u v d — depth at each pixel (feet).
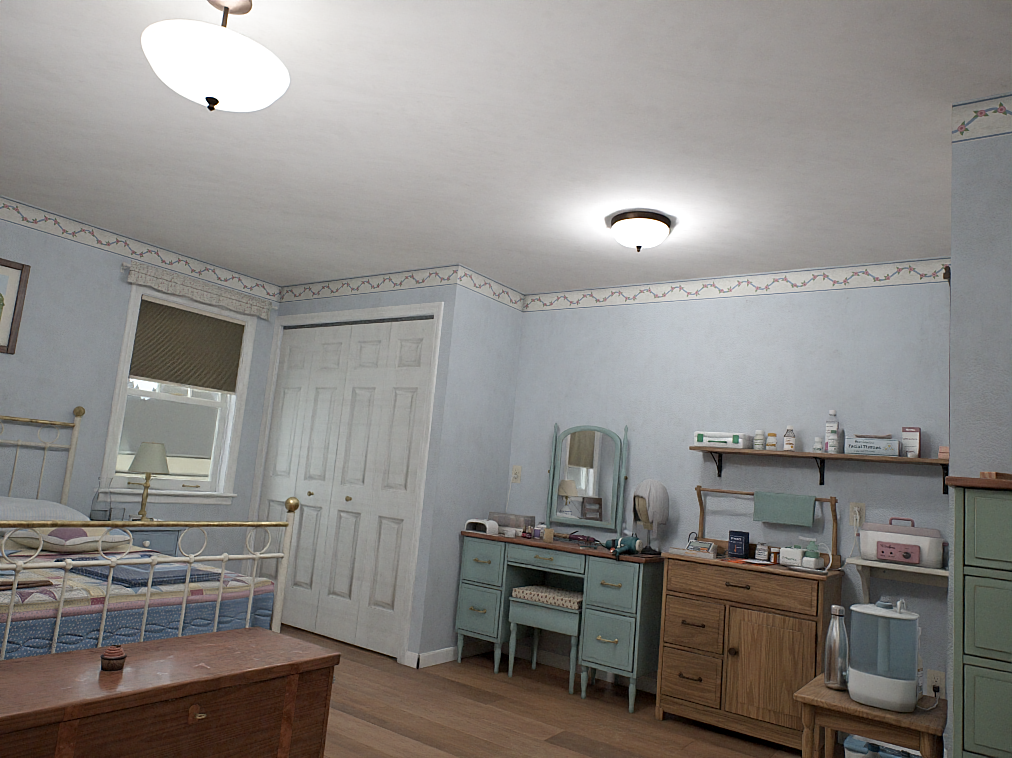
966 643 5.306
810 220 10.558
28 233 13.085
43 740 5.506
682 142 8.564
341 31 6.978
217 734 6.696
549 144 8.925
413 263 14.640
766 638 10.778
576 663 12.608
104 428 14.153
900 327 11.703
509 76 7.494
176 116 9.092
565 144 8.886
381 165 10.006
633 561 12.060
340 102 8.358
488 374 15.097
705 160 8.970
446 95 7.987
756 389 12.881
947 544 10.342
